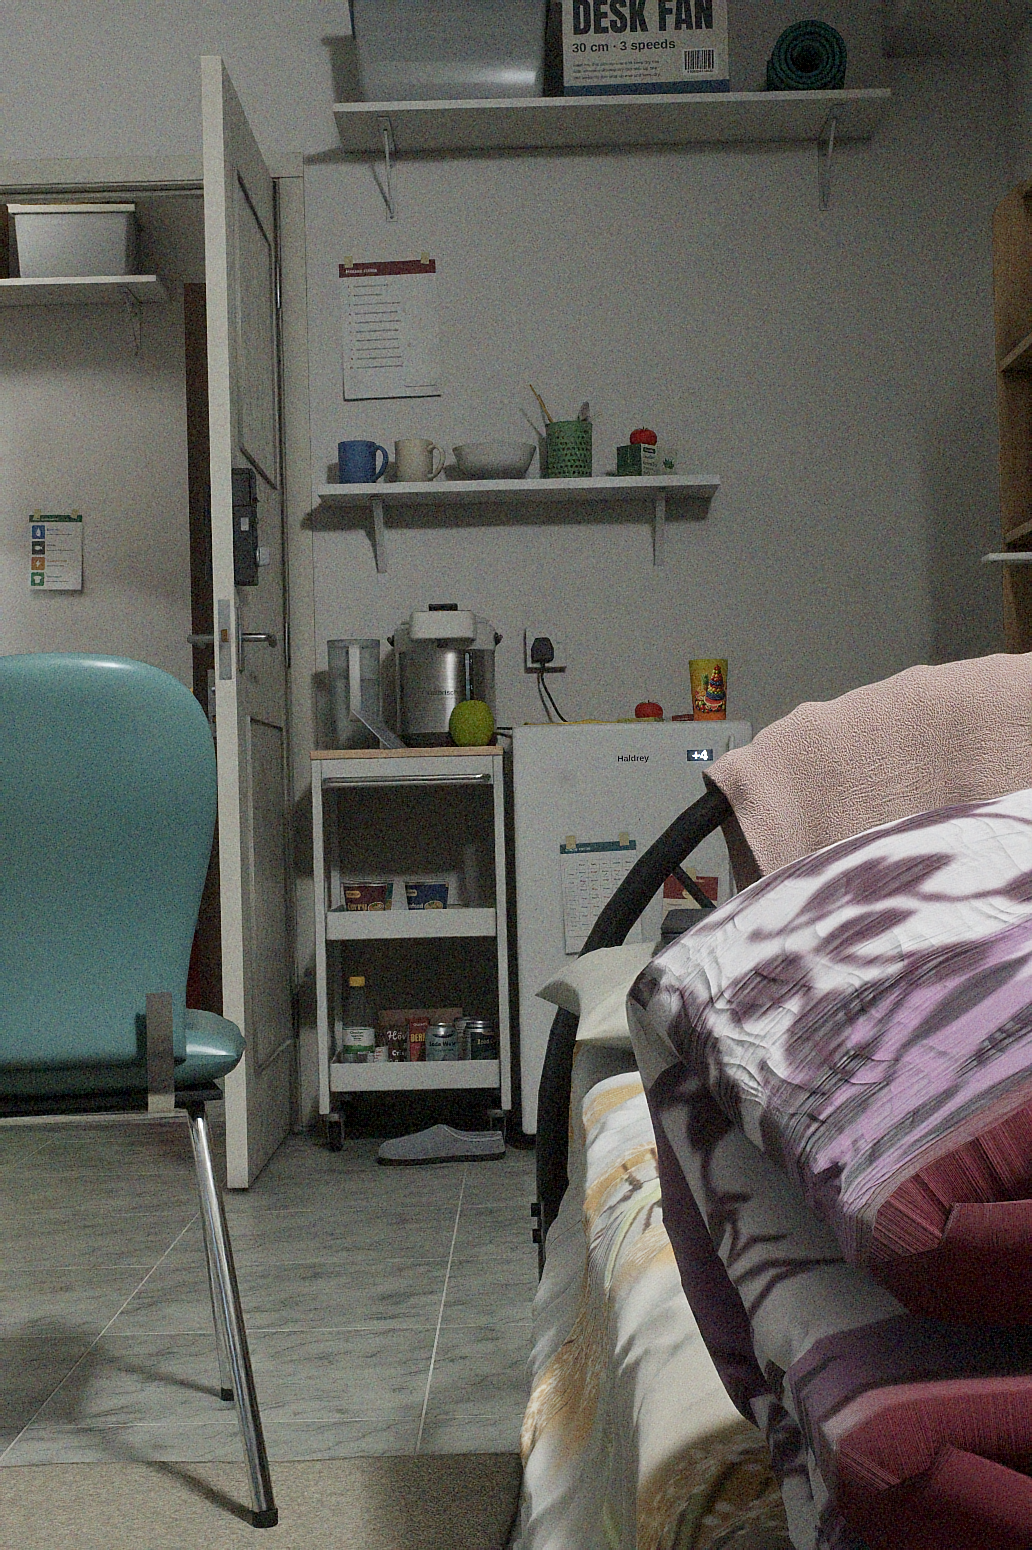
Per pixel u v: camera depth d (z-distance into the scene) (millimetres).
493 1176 4187
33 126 4949
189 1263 3450
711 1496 665
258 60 4949
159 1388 2705
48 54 4951
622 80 4667
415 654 4685
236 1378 2194
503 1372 2739
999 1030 447
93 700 2140
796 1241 503
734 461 4933
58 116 4949
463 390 4937
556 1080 2124
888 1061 473
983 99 4941
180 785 2195
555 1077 2125
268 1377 2744
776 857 2100
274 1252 3519
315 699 4919
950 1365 343
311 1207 3909
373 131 4789
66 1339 2970
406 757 4503
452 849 4924
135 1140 4766
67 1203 4012
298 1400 2633
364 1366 2786
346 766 4502
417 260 4940
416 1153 4338
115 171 4936
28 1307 3170
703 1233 704
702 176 4941
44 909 2190
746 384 4935
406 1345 2889
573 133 4839
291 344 4929
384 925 4500
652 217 4941
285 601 4971
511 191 4943
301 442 4926
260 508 4536
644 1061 660
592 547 4931
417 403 4937
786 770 2115
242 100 4948
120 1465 2356
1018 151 4834
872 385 4933
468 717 4583
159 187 4968
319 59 4948
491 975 4920
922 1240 337
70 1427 2542
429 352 4933
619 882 4429
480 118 4717
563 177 4943
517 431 4936
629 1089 1590
